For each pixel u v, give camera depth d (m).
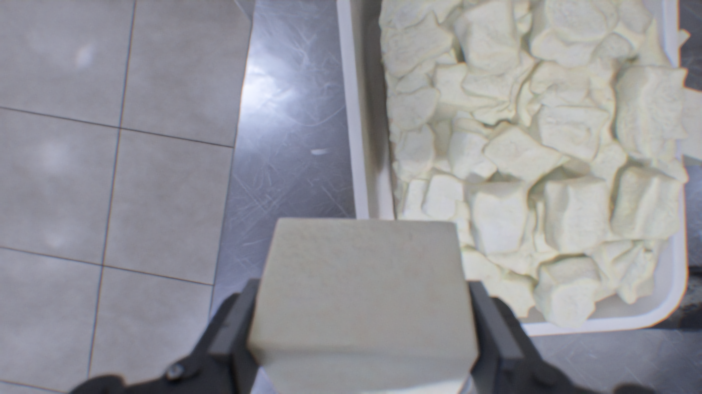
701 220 0.425
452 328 0.100
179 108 1.300
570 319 0.255
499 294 0.283
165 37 1.286
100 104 1.312
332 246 0.122
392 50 0.293
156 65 1.294
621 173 0.249
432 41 0.270
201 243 1.329
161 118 1.305
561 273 0.254
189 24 1.280
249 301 0.110
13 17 1.306
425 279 0.111
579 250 0.230
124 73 1.301
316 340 0.100
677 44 0.320
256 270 0.452
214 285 0.456
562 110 0.243
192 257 1.334
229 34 1.276
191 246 1.331
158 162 1.316
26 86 1.319
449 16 0.279
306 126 0.438
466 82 0.255
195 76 1.291
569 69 0.246
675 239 0.331
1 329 1.383
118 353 1.369
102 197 1.334
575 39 0.222
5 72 1.320
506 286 0.279
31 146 1.333
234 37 1.276
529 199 0.274
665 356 0.437
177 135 1.307
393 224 0.127
